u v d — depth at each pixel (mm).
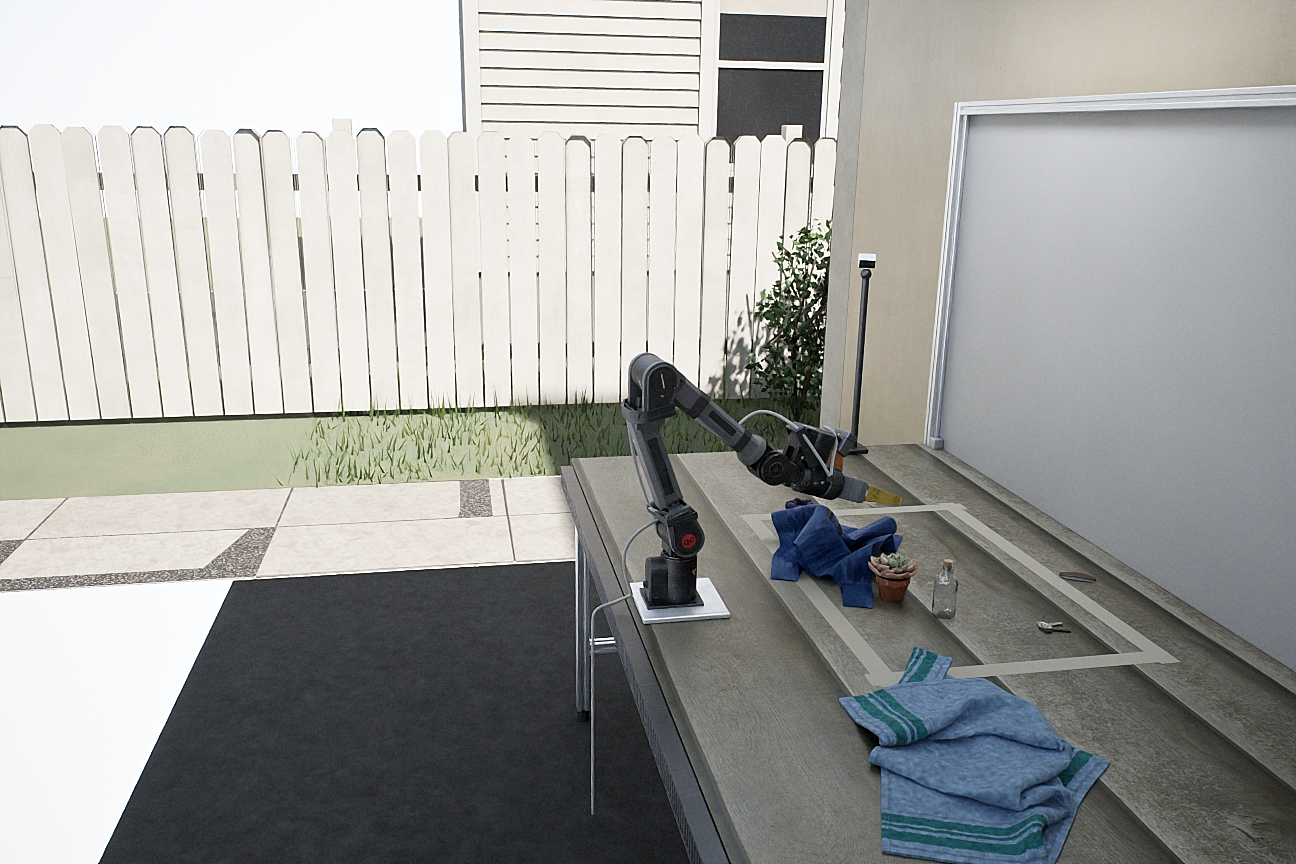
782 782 1328
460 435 5180
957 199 2604
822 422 3850
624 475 2506
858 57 3388
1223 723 1477
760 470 1785
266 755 2630
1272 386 1645
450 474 4751
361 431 5404
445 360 5656
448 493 4508
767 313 5449
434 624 3339
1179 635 1738
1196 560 1829
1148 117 1908
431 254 5484
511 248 5550
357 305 5493
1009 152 2378
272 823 2374
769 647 1677
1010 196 2382
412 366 5635
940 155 2847
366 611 3421
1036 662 1641
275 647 3176
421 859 2264
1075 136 2129
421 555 3845
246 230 5305
